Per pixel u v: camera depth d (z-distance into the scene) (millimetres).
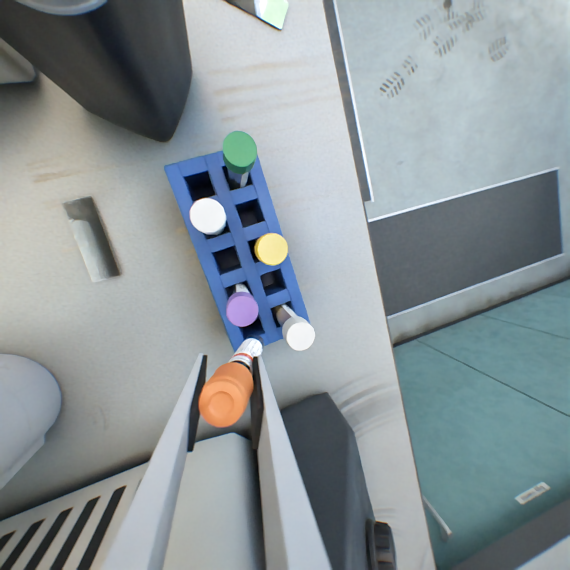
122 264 238
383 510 343
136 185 233
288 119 255
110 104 175
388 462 335
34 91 208
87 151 221
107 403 249
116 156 226
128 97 156
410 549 362
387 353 314
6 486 239
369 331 305
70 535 191
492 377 885
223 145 145
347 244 285
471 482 592
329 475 188
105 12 102
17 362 219
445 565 473
